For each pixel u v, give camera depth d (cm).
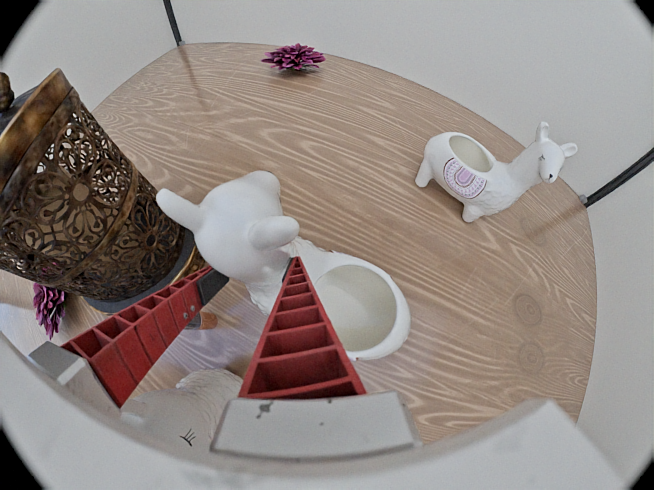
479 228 27.5
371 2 27.6
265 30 40.8
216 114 31.6
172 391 7.3
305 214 25.6
